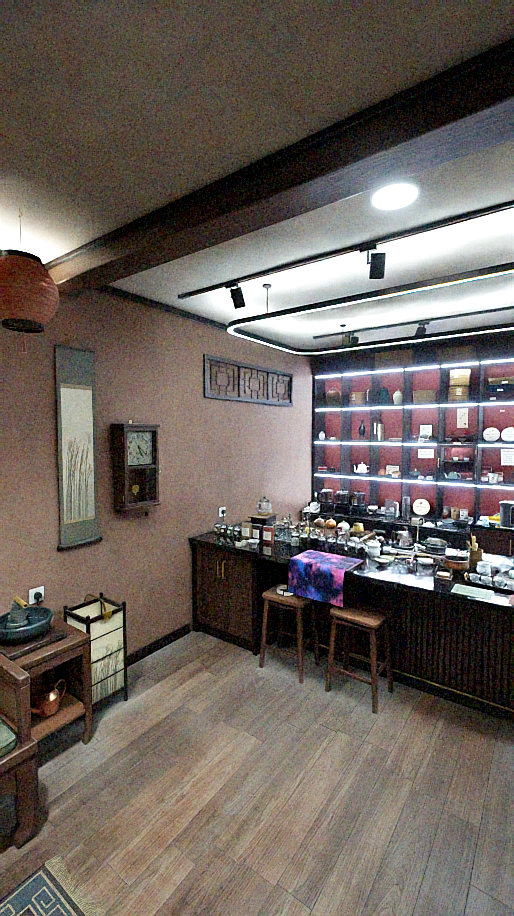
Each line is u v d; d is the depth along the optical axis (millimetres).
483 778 2053
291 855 1678
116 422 2881
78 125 1325
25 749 1693
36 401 2429
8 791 1656
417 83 1165
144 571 3130
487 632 2502
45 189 1674
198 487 3579
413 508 4674
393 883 1573
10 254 1741
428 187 1657
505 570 2681
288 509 4835
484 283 2717
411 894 1536
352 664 3035
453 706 2593
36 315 1789
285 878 1590
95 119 1300
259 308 3270
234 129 1342
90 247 2133
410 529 4277
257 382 4237
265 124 1320
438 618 2667
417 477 4599
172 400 3298
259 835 1760
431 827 1797
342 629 3093
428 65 1107
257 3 948
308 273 2551
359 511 4674
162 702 2628
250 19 985
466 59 1090
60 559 2584
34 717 2203
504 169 1543
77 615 2465
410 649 2799
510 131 1174
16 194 1710
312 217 1889
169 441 3288
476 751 2227
